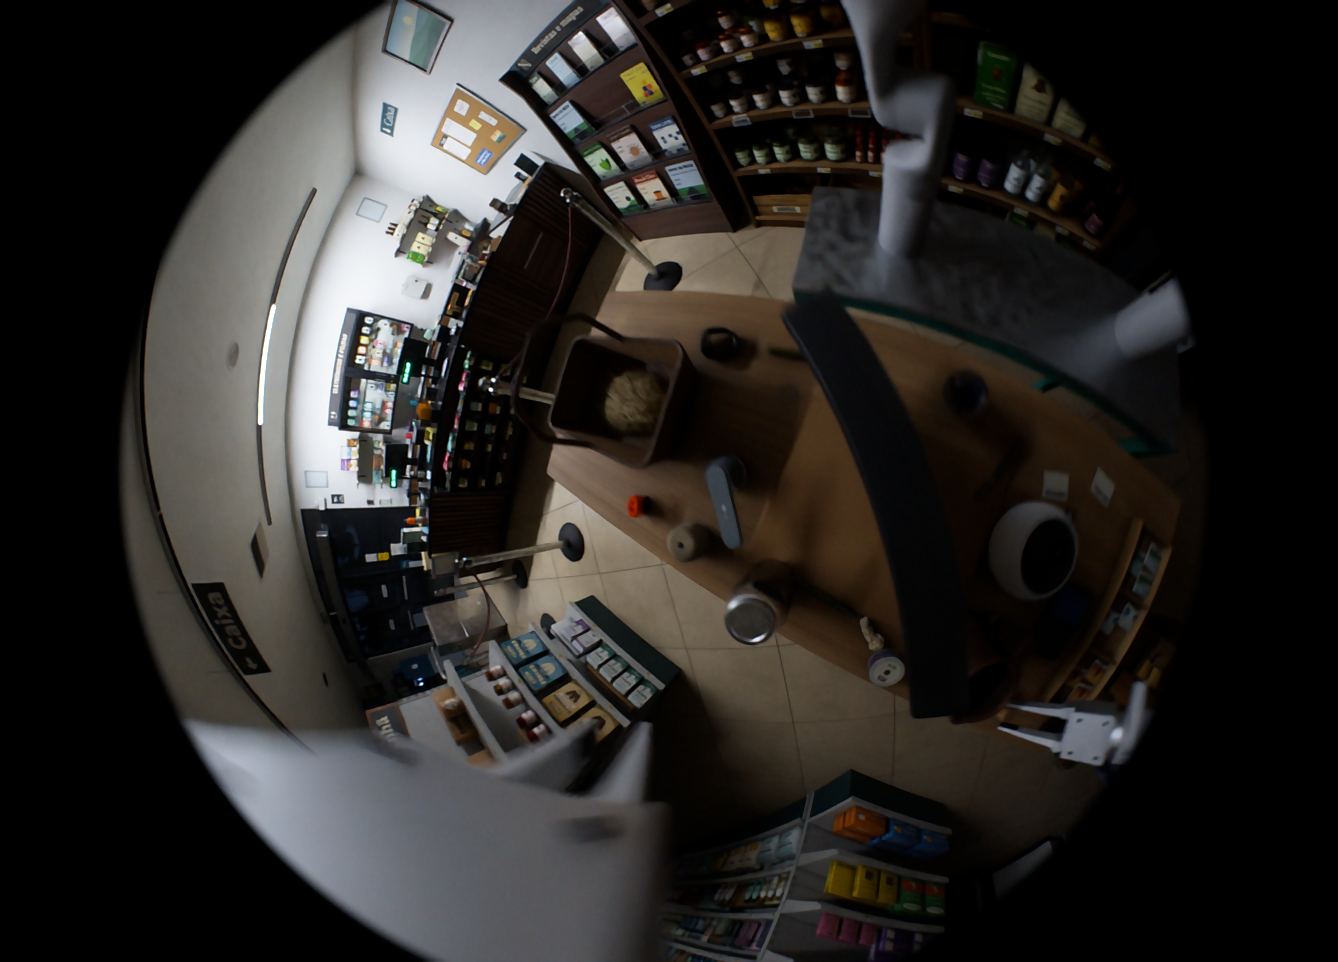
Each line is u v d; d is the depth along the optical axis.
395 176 1.104
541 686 1.120
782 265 1.251
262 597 0.686
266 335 0.666
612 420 0.648
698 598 1.499
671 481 0.601
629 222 1.606
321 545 1.989
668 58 0.333
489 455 2.116
